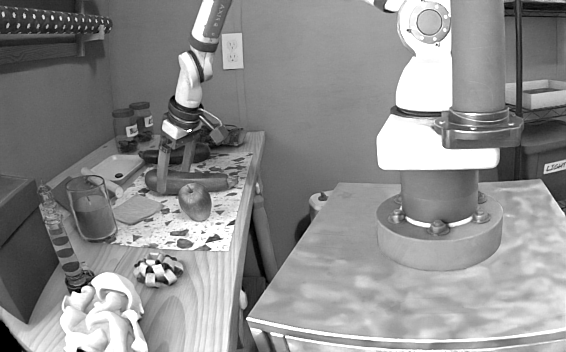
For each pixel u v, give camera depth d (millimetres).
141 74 1054
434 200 445
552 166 1200
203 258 426
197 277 378
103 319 208
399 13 454
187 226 508
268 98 1197
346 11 1255
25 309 142
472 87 356
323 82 1248
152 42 1061
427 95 433
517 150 1103
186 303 319
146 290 319
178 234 476
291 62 1212
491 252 441
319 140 1255
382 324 317
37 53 547
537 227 506
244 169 810
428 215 448
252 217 1197
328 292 370
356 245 483
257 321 303
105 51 976
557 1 1144
